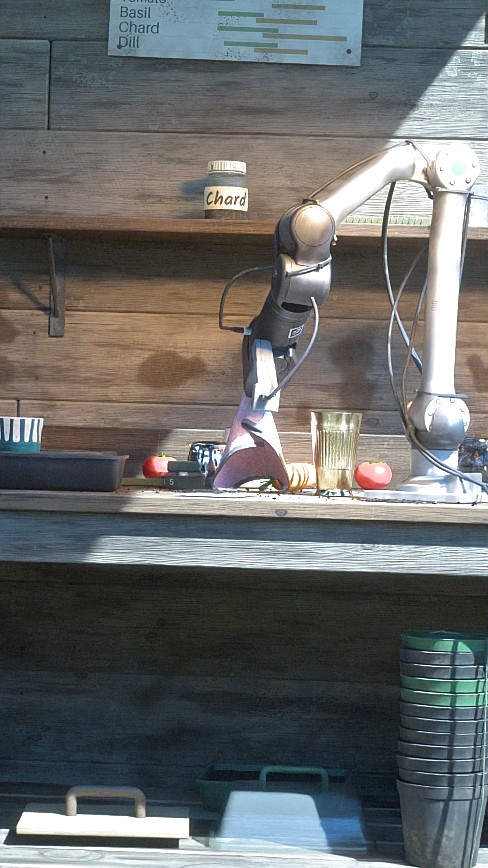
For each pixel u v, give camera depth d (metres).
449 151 2.971
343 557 2.857
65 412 3.560
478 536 2.848
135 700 3.554
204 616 3.548
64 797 3.413
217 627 3.547
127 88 3.555
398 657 3.532
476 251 3.526
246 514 2.843
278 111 3.543
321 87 3.540
